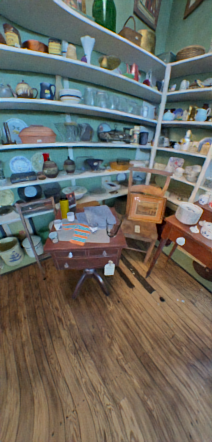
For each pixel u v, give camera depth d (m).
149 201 1.241
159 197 1.201
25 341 0.717
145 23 0.886
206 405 0.470
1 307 0.876
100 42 0.761
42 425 0.419
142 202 1.254
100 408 0.467
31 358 0.639
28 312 0.880
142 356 0.696
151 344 0.756
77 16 0.538
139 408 0.468
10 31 0.461
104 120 1.261
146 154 1.817
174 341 0.763
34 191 1.226
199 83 0.864
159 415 0.448
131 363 0.663
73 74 0.850
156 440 0.407
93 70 0.786
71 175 1.152
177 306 0.978
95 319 0.888
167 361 0.662
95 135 1.296
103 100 1.148
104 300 1.013
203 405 0.470
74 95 0.797
